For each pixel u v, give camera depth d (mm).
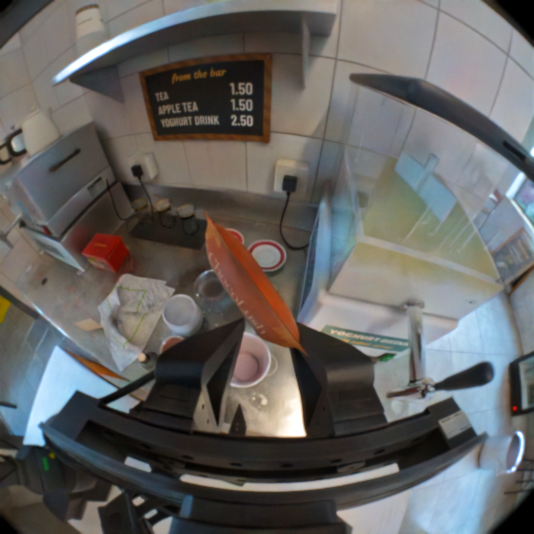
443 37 118
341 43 231
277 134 447
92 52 166
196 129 469
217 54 305
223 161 549
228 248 87
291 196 587
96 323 418
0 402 563
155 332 448
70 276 540
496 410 684
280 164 466
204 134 473
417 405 945
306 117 392
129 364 393
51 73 291
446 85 200
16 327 1178
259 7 123
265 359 332
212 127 457
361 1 136
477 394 851
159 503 77
